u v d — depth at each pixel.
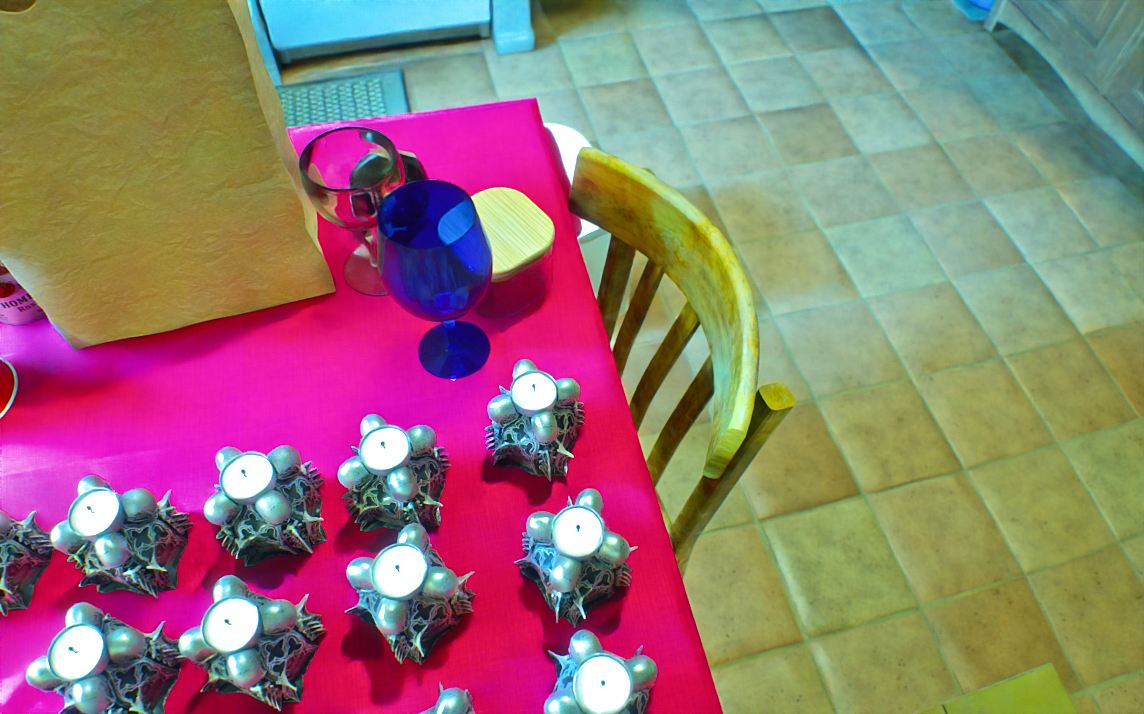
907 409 1.600
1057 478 1.518
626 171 0.807
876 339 1.700
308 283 0.761
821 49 2.305
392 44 2.232
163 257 0.680
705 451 1.532
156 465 0.673
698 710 0.572
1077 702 1.273
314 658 0.586
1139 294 1.799
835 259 1.831
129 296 0.702
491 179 0.886
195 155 0.611
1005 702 0.848
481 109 0.952
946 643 1.331
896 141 2.075
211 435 0.691
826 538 1.437
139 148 0.590
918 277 1.805
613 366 0.743
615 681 0.503
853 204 1.936
